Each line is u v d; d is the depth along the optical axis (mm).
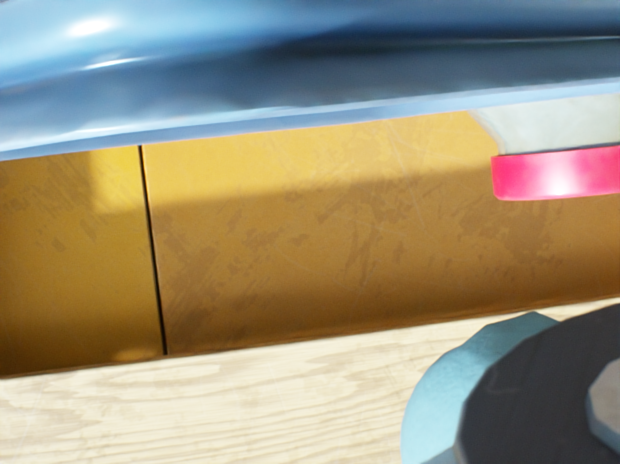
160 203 724
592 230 763
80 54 158
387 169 742
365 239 742
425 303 750
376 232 743
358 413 635
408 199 745
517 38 202
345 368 632
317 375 631
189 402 622
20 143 159
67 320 720
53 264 717
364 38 174
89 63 160
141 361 620
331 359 631
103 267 721
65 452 615
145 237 724
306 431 632
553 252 760
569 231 761
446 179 747
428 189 746
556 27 208
